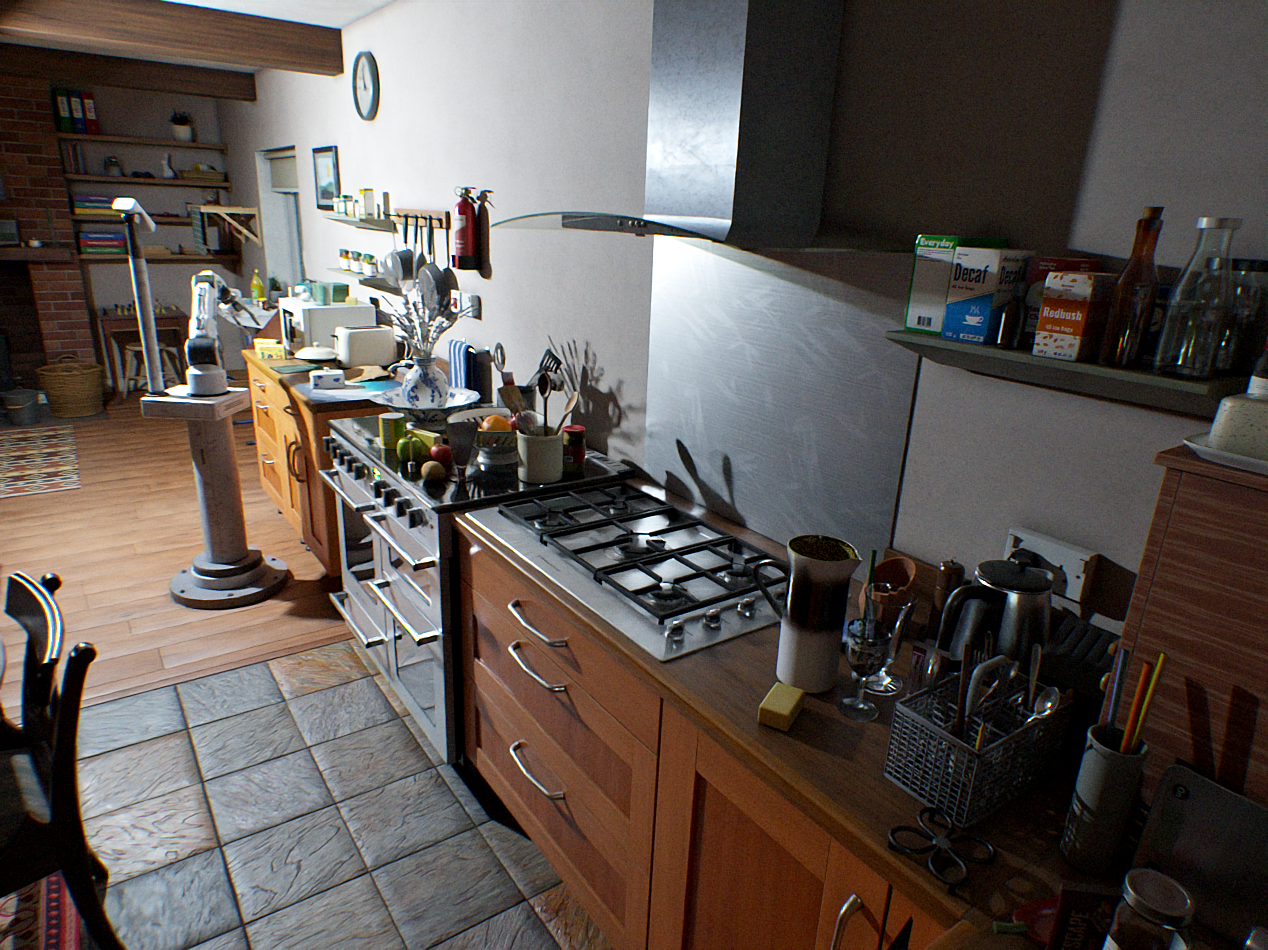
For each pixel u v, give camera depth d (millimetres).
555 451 2281
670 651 1476
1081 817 1001
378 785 2426
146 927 1924
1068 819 1027
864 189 1642
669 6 1657
